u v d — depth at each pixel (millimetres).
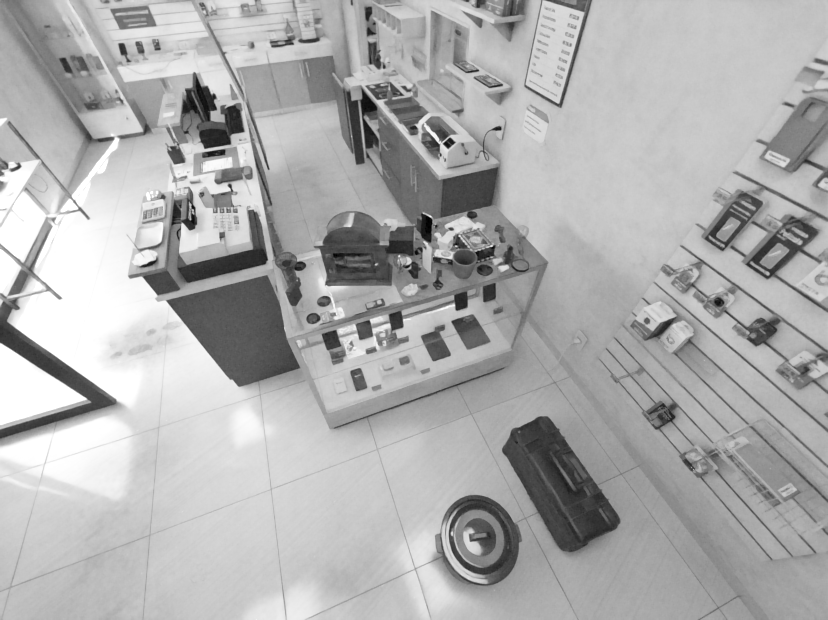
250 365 2208
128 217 3592
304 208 3631
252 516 1838
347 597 1619
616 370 1885
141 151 4525
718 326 1324
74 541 1782
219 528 1806
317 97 5186
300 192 3827
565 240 1999
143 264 1547
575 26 1544
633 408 1847
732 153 1146
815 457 1152
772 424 1245
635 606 1578
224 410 2221
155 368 2430
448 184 2359
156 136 4804
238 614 1589
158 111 4658
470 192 2471
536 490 1727
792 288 1087
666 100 1289
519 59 1937
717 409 1419
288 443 2079
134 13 4233
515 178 2273
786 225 1046
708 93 1162
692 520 1715
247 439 2099
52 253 3247
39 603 1627
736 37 1056
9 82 3543
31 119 3706
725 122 1141
